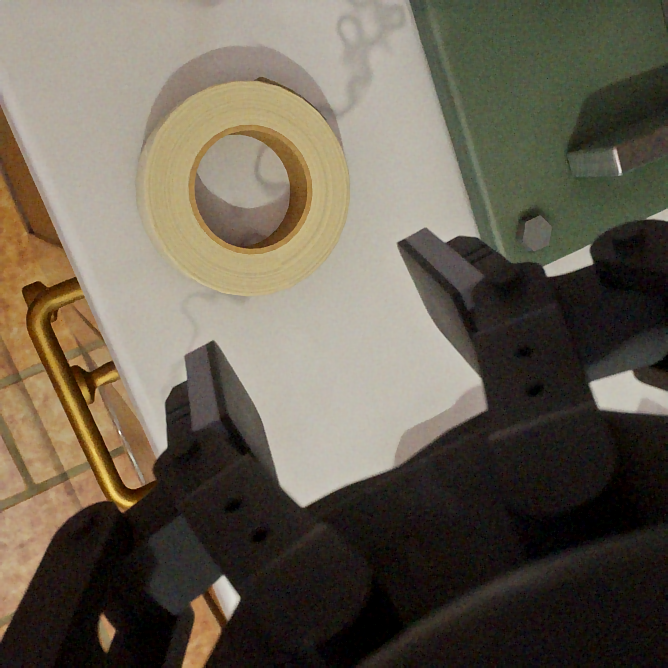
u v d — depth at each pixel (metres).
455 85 0.336
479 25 0.335
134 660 0.132
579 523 0.080
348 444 0.356
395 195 0.348
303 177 0.315
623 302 0.130
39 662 0.109
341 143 0.337
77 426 0.415
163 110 0.310
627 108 0.366
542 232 0.353
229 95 0.299
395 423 0.363
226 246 0.306
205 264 0.304
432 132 0.350
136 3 0.302
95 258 0.309
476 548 0.092
